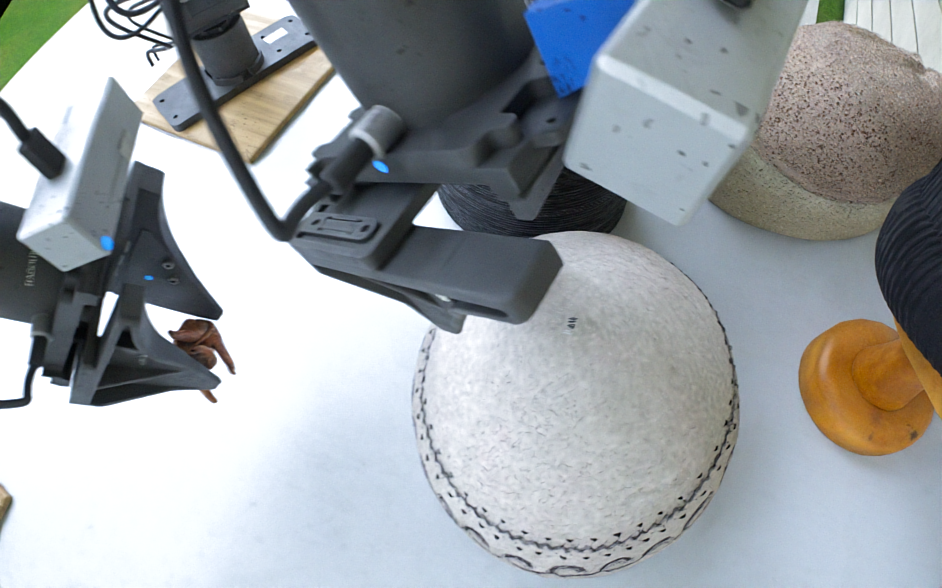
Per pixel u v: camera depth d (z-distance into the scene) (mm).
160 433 386
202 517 359
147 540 351
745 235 453
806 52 349
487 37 120
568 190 361
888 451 349
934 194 231
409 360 408
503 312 122
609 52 68
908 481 357
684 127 69
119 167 196
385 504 362
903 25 1112
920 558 333
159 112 528
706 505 283
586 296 243
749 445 374
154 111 529
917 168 352
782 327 414
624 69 67
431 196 153
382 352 412
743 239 451
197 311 332
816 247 447
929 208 233
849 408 352
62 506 360
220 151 108
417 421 299
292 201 479
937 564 329
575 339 232
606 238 295
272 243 459
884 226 279
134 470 373
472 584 339
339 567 344
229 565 344
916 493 353
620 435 230
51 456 377
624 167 81
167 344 261
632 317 240
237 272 447
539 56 128
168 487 368
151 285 301
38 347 210
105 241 178
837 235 440
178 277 301
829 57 335
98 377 236
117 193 191
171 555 347
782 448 372
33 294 210
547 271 120
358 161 128
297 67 549
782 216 431
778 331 413
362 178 153
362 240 148
